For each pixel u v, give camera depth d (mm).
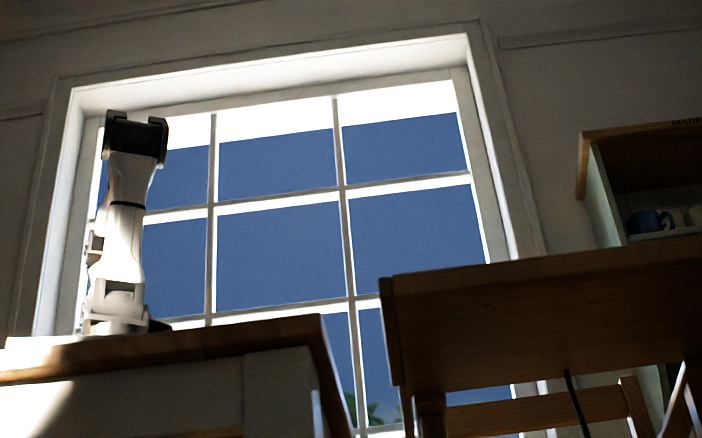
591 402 1577
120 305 1255
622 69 2775
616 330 1149
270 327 1069
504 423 1569
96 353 1077
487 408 1594
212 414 1036
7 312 2465
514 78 2798
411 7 3054
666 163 2396
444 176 2754
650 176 2429
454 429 1573
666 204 2430
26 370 1081
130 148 1377
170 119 3029
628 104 2683
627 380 1591
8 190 2747
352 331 2460
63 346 1089
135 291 1271
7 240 2625
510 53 2868
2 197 2732
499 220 2616
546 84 2768
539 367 1199
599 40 2864
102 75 2989
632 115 2655
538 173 2560
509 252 2536
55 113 2904
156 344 1074
